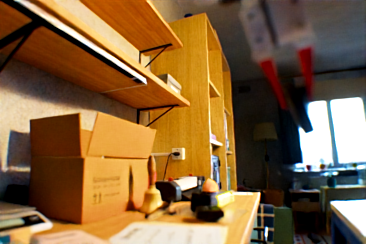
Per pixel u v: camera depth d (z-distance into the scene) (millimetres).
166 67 1323
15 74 597
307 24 230
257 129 3309
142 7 909
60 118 501
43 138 526
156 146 1249
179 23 1346
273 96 3697
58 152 503
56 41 521
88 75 739
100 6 892
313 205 2735
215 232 397
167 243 342
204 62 1224
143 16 969
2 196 532
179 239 362
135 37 1137
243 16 253
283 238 1701
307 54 253
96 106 916
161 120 1268
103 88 870
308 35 247
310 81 266
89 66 670
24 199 512
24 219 371
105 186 527
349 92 3130
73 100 804
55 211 482
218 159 1454
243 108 3870
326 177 3039
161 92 924
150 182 616
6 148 559
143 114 1268
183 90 1245
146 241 350
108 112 985
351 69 3077
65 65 657
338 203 442
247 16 251
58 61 629
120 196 578
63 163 498
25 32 466
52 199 493
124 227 438
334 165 3288
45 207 498
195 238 366
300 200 2860
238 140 3802
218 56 1674
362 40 2489
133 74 700
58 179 496
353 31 2324
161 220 499
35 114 654
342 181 2925
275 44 254
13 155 576
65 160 497
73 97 805
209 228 424
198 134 1158
